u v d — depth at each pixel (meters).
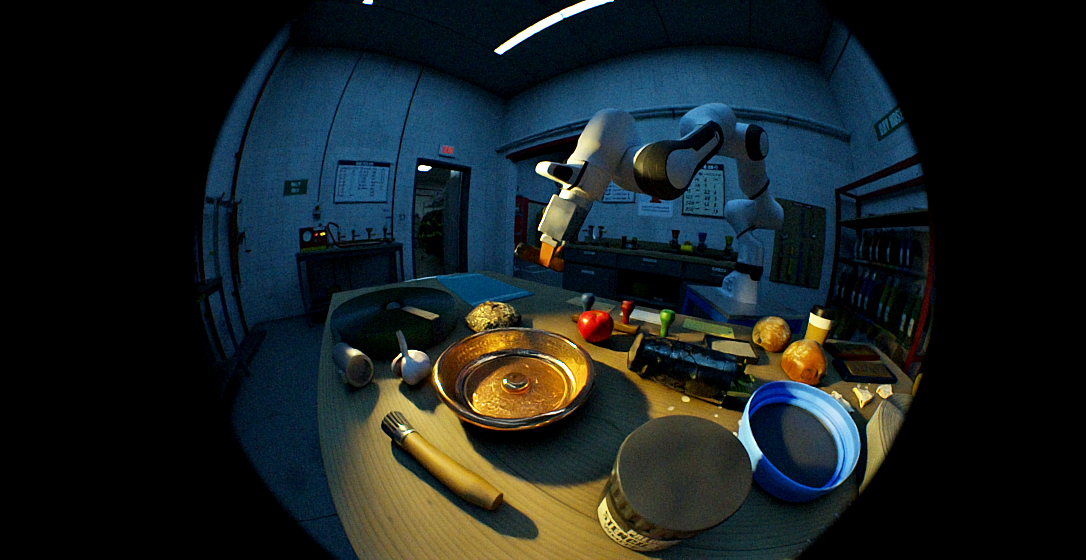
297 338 0.839
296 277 1.157
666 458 0.077
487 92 3.074
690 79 1.650
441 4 0.795
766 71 0.978
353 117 1.375
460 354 0.254
